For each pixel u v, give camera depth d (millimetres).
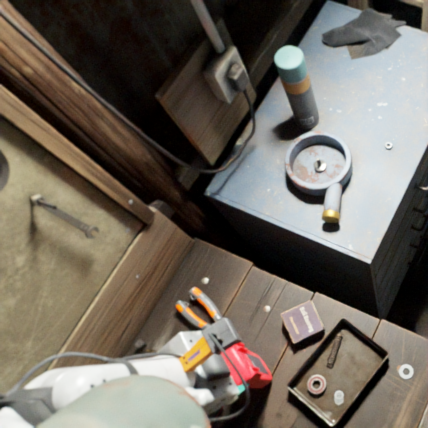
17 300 706
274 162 1112
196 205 1130
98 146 785
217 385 730
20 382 525
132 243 900
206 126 976
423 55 1213
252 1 1157
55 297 773
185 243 1063
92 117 747
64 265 764
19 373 765
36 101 658
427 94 1172
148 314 1037
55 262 745
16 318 717
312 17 1556
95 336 899
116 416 378
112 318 926
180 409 428
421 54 1214
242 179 1098
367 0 1373
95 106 749
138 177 896
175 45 1031
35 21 730
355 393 977
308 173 1086
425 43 1226
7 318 702
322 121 1149
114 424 369
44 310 762
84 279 818
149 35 954
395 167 1103
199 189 1332
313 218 1062
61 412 378
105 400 395
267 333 1026
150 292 1011
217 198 1082
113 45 878
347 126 1143
